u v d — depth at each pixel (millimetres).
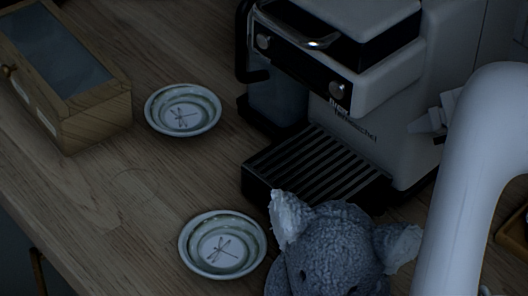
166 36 1291
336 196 1011
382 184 1053
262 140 1146
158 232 1050
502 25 973
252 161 1060
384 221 1054
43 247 1063
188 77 1230
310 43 812
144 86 1219
